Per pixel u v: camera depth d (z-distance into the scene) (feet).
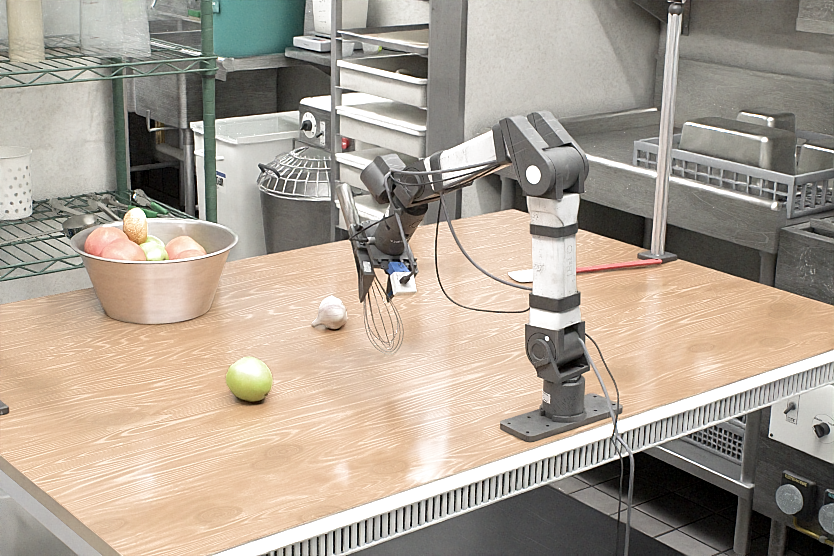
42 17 10.169
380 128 14.012
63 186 10.594
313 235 15.517
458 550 10.059
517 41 13.024
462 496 6.231
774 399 7.579
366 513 5.910
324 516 5.863
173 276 7.981
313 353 7.736
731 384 7.446
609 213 14.366
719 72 13.551
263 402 7.039
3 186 9.755
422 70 15.105
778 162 11.102
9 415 6.812
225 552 5.558
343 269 9.292
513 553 10.033
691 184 10.949
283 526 5.760
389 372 7.480
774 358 7.819
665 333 8.187
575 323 6.774
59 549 9.932
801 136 12.338
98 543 5.667
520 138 6.532
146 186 23.812
